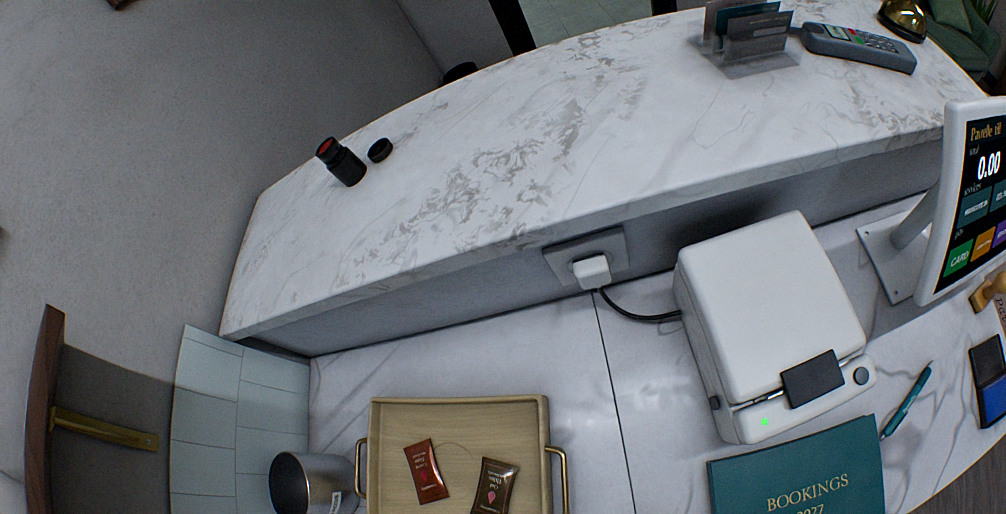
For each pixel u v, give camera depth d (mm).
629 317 404
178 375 305
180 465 258
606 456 356
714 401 287
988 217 130
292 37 647
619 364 397
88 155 193
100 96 195
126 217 264
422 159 365
